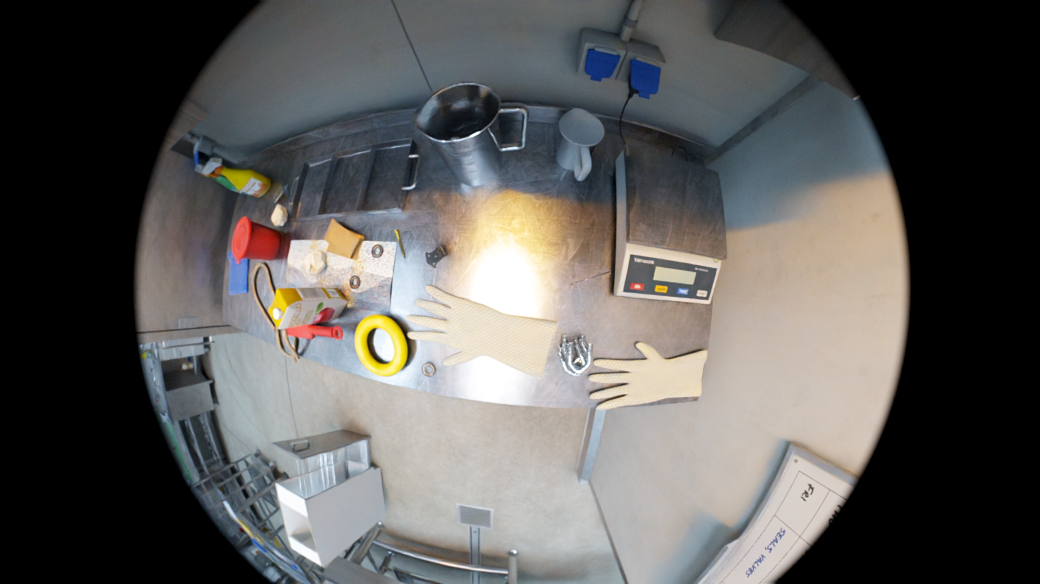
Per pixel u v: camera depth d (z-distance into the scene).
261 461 1.333
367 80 0.371
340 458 1.353
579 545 1.315
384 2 0.181
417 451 1.361
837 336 0.168
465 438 1.366
